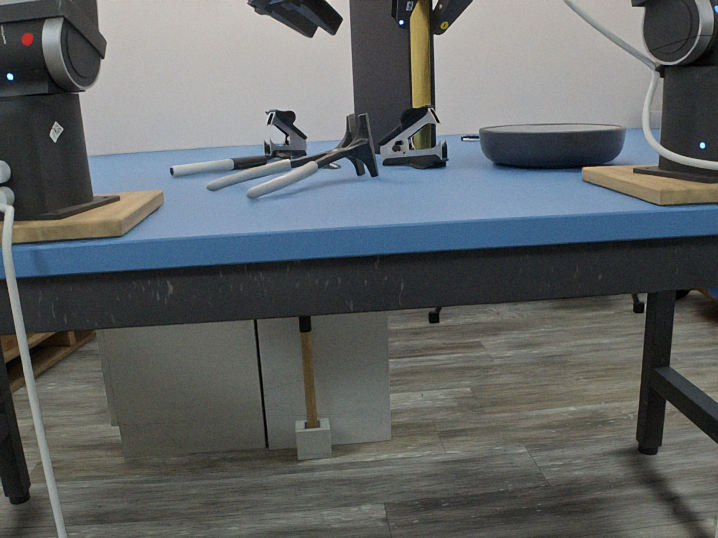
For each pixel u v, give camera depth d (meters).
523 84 1.364
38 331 0.491
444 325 2.495
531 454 1.588
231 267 0.490
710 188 0.505
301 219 0.516
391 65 0.945
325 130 1.358
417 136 0.949
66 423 1.843
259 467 1.591
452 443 1.660
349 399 1.653
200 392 1.627
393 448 1.651
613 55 1.361
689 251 0.514
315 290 0.499
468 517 1.363
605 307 2.603
